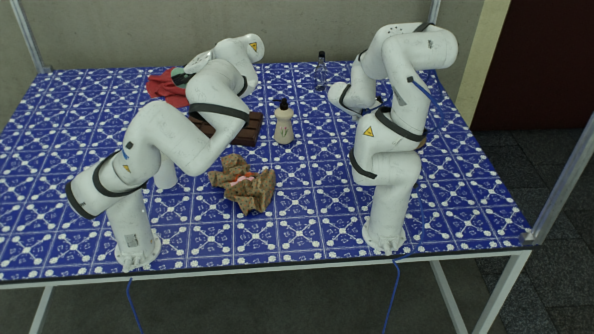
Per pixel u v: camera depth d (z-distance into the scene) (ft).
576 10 8.906
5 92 7.377
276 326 6.959
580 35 9.257
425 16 7.007
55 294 7.305
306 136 5.725
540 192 9.188
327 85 6.617
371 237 4.469
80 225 4.594
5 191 4.929
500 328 6.994
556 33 9.194
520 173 9.600
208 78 3.155
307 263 4.354
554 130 10.734
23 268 4.203
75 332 6.834
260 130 5.801
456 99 8.027
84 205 3.357
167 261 4.287
